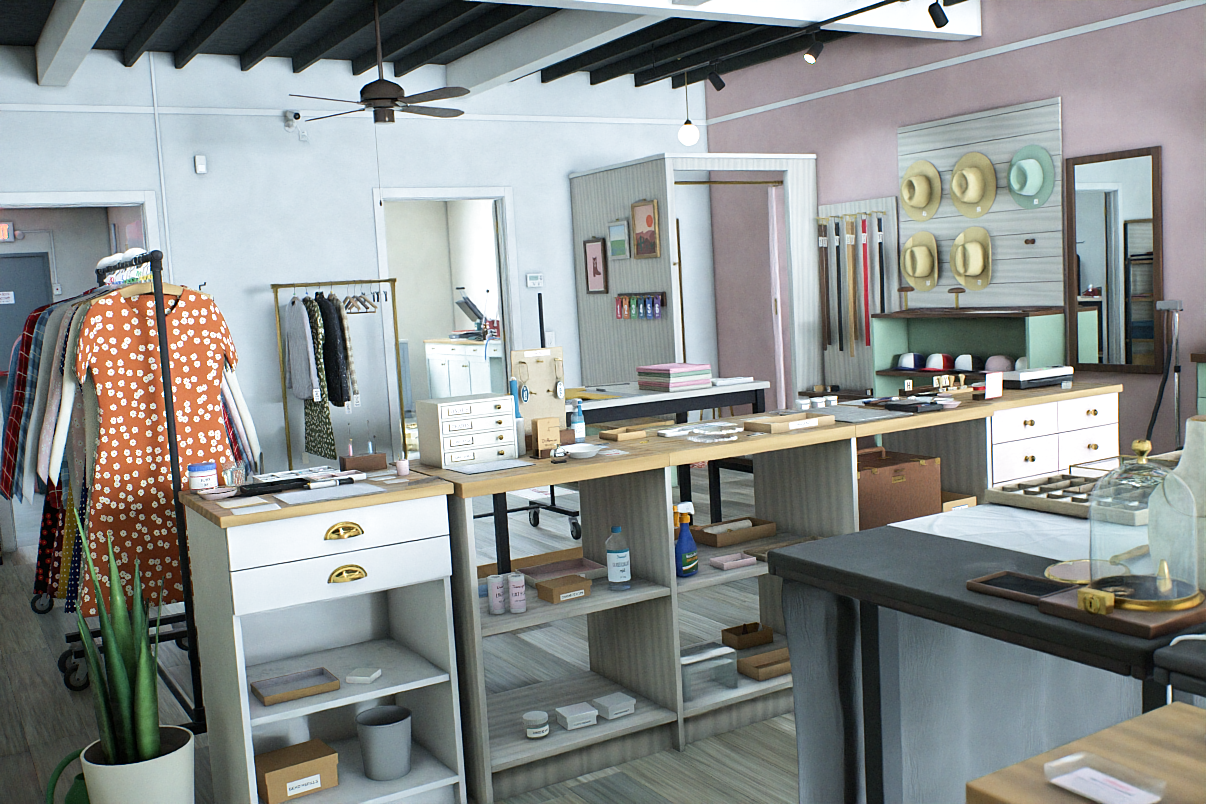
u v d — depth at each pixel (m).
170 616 4.728
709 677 3.754
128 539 3.459
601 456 3.380
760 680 3.692
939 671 2.334
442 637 3.154
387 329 8.143
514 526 6.922
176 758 2.881
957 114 7.227
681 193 9.356
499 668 4.338
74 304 3.640
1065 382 4.441
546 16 6.961
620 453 3.414
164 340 3.375
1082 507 2.207
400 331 13.805
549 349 3.634
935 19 5.607
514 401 3.492
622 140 9.045
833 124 8.181
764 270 8.999
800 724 2.172
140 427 3.458
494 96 8.469
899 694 2.156
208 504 2.946
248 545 2.811
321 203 7.863
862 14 6.512
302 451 7.894
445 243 14.033
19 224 12.194
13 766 3.642
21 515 8.286
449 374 12.755
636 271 8.156
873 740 2.160
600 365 8.712
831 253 8.307
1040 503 2.290
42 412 3.661
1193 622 1.543
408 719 3.170
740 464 6.165
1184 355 6.096
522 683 4.158
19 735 3.911
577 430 3.693
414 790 3.093
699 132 9.411
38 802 3.360
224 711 3.026
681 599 5.133
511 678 4.218
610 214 8.374
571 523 6.457
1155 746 1.266
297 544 2.873
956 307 7.175
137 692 2.859
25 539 7.379
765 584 4.212
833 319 8.360
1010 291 6.995
